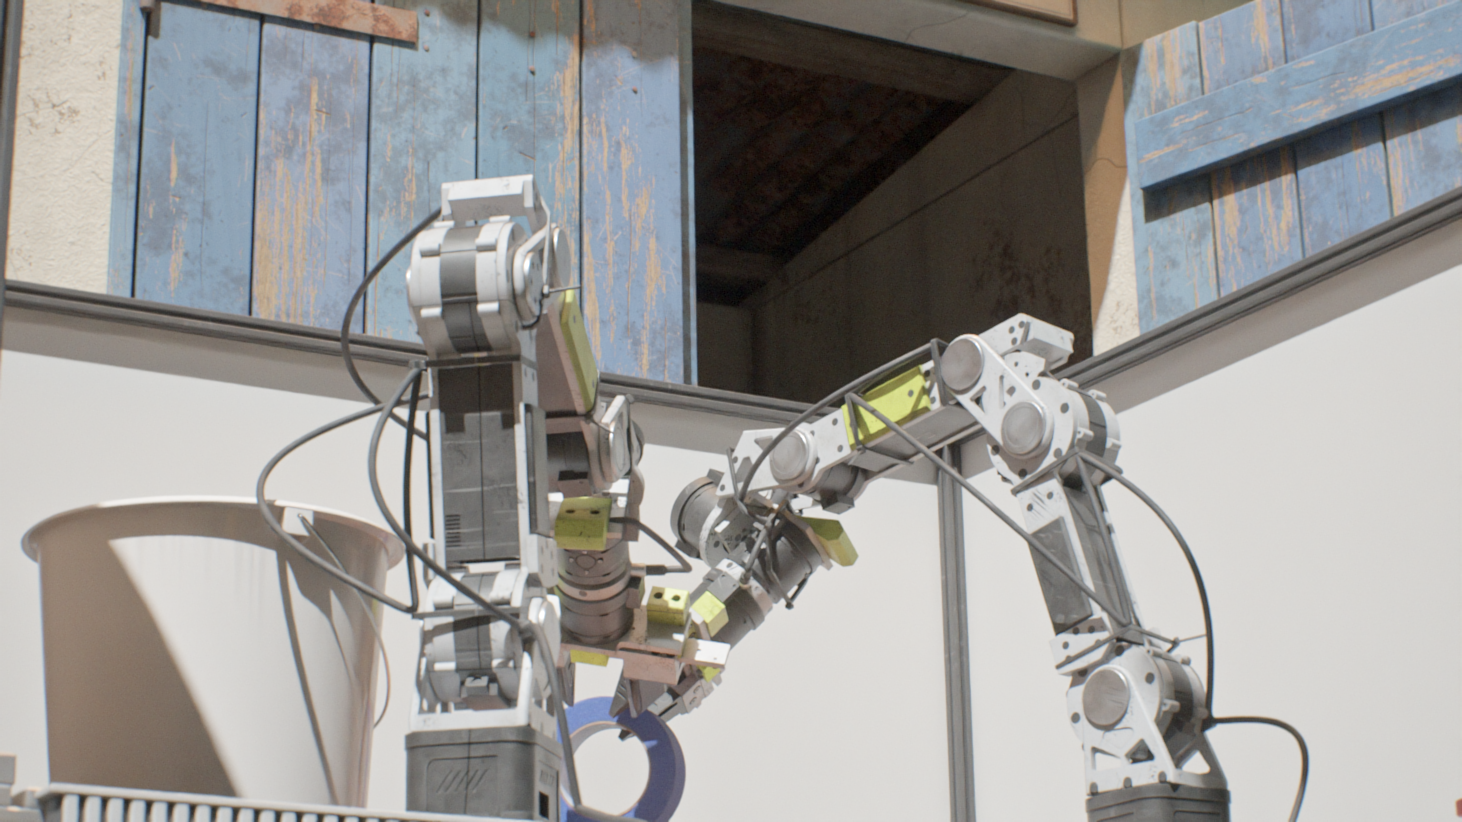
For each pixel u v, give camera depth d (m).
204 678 1.930
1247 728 2.576
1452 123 3.158
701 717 2.810
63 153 2.832
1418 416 2.436
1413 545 2.420
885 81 4.296
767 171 4.630
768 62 4.302
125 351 2.597
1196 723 2.100
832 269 4.688
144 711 1.926
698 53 4.287
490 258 1.839
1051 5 3.519
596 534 2.079
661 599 2.197
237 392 2.644
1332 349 2.544
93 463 2.552
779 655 2.875
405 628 2.670
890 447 2.320
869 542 2.969
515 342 1.859
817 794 2.855
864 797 2.883
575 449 2.052
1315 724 2.497
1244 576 2.609
